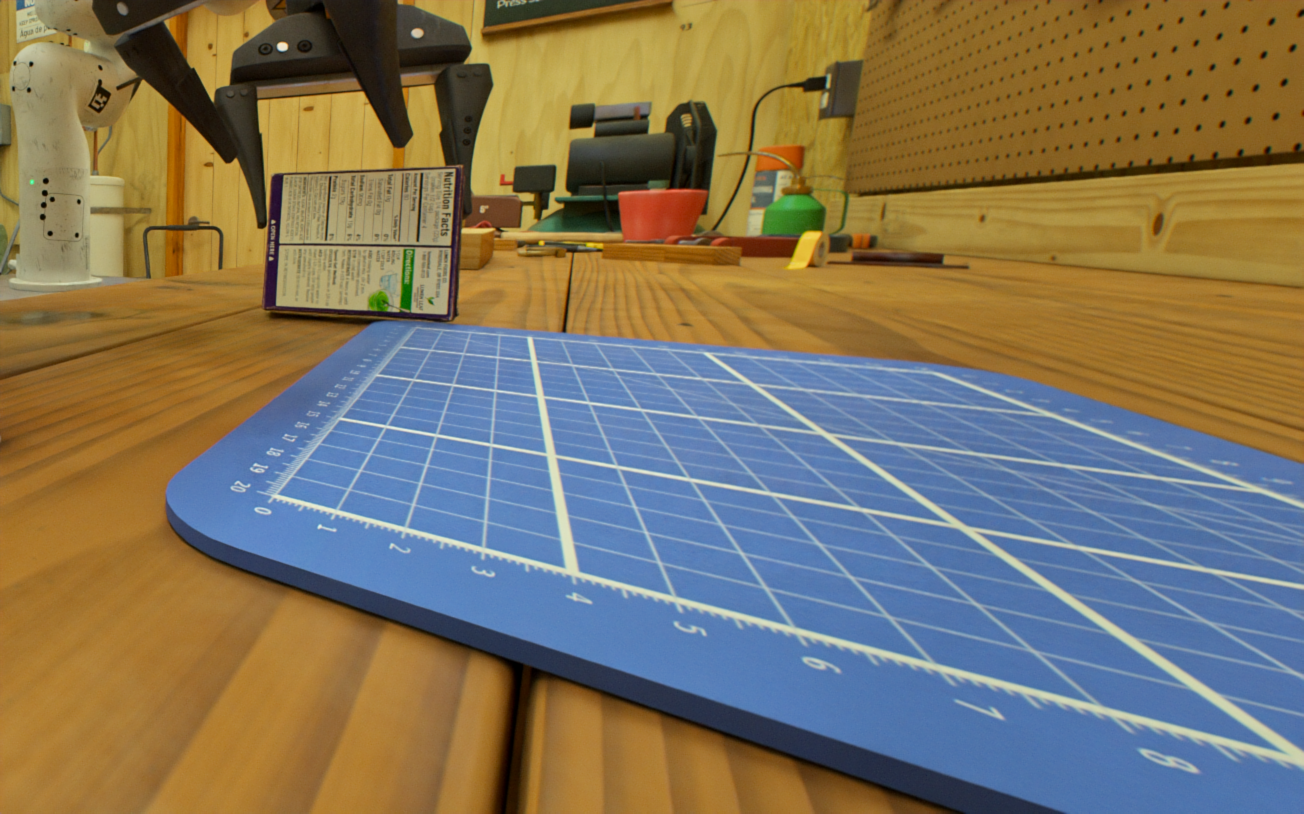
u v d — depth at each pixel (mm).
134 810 52
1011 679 62
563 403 156
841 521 95
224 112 334
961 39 880
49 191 759
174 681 67
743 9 1808
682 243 900
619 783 55
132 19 261
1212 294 403
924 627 70
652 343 231
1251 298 382
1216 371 201
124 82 810
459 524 94
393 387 171
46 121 746
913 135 983
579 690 66
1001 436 132
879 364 197
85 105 779
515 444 128
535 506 100
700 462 118
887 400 158
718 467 116
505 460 119
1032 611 73
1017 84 755
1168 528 92
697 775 56
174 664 70
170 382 190
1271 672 63
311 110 2717
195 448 135
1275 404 165
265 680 67
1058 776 51
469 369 192
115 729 61
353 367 195
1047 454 122
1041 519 95
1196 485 107
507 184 1843
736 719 59
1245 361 215
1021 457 120
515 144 2187
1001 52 791
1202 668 64
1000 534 91
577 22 2047
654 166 1540
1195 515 96
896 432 134
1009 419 143
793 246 786
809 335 265
